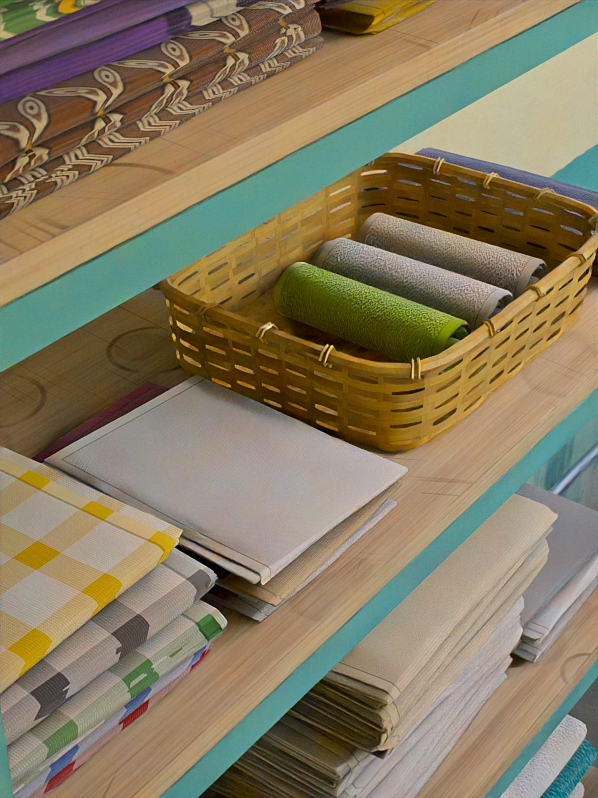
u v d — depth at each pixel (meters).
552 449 1.060
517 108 1.732
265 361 1.002
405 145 1.544
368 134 0.708
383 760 1.086
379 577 0.890
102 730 0.731
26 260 0.541
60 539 0.770
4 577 0.742
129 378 1.071
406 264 1.123
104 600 0.733
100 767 0.750
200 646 0.760
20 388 1.058
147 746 0.762
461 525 0.967
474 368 1.006
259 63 0.680
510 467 1.007
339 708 1.022
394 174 1.243
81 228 0.560
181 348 1.060
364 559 0.894
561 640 1.336
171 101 0.632
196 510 0.878
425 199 1.240
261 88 0.681
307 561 0.857
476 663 1.184
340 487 0.899
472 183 1.284
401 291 1.112
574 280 1.099
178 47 0.638
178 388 0.995
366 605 0.886
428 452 0.992
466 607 1.078
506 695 1.275
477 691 1.239
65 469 0.913
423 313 1.058
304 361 0.979
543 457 1.051
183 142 0.626
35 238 0.547
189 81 0.636
